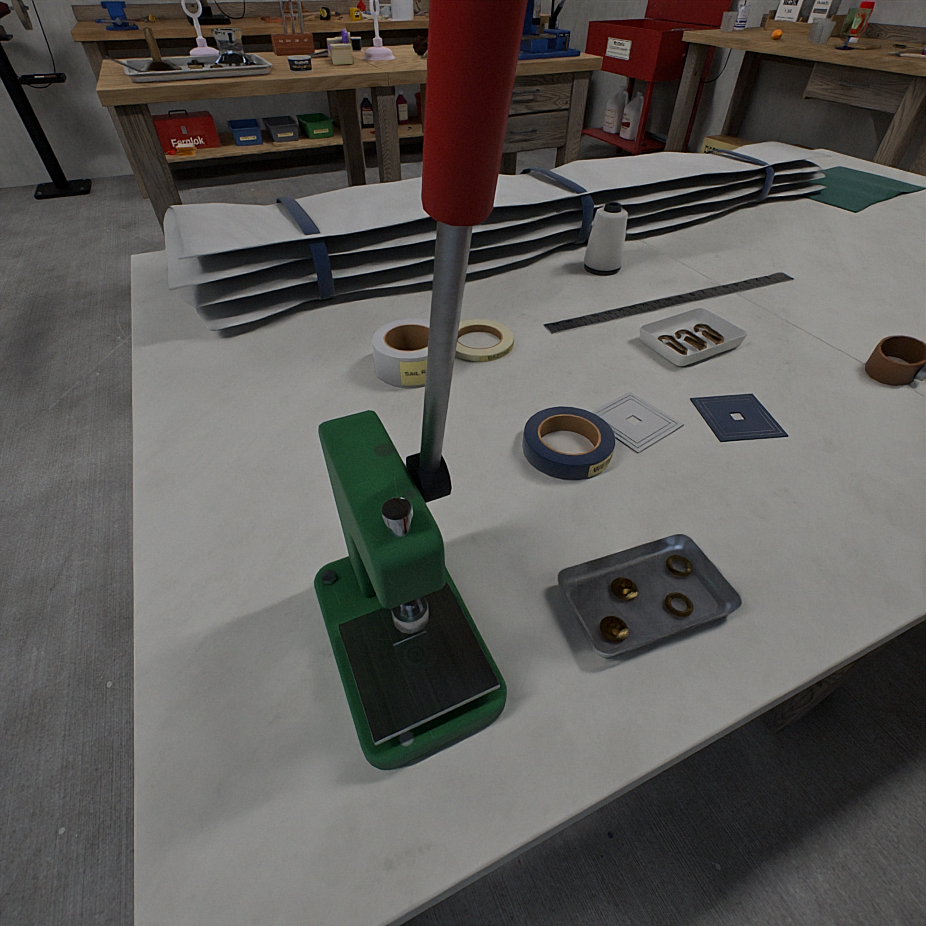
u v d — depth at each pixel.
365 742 0.386
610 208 0.940
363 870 0.350
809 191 1.313
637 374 0.767
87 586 1.411
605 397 0.726
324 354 0.804
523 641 0.467
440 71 0.146
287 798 0.380
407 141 4.742
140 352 0.807
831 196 1.331
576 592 0.502
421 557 0.302
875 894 0.951
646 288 0.966
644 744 0.406
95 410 1.958
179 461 0.633
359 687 0.397
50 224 3.311
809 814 1.038
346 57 2.132
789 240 1.129
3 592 1.398
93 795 1.060
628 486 0.604
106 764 1.101
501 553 0.536
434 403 0.274
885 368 0.740
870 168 1.510
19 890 0.954
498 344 0.803
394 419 0.691
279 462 0.632
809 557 0.533
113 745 1.127
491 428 0.678
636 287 0.969
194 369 0.774
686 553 0.530
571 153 2.582
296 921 0.332
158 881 0.346
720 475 0.617
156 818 0.371
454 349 0.245
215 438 0.663
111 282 2.727
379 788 0.384
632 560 0.524
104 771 1.091
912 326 0.866
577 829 1.019
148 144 1.891
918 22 2.623
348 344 0.825
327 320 0.880
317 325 0.868
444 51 0.142
